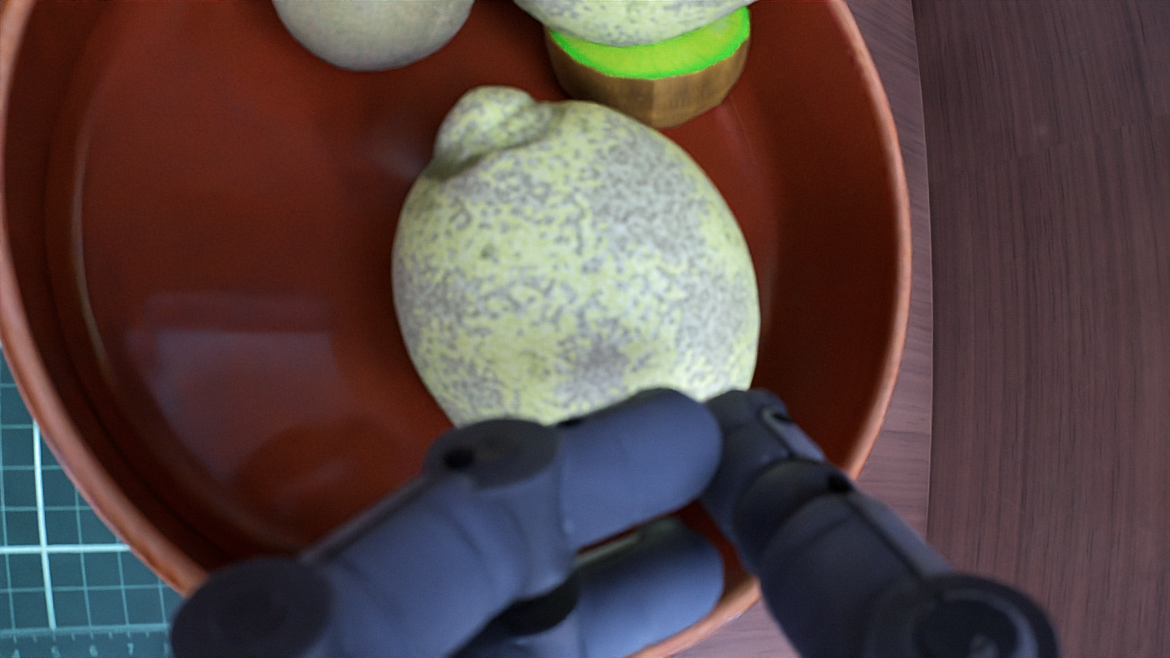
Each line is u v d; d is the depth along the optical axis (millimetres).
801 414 210
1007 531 273
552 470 85
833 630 77
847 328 211
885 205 207
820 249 229
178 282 162
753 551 95
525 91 212
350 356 181
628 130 145
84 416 119
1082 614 236
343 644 65
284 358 173
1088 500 244
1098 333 251
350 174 185
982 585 72
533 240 132
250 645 61
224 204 169
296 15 151
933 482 311
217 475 161
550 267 132
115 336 152
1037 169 283
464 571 76
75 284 146
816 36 212
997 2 304
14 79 102
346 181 185
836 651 75
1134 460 230
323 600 66
